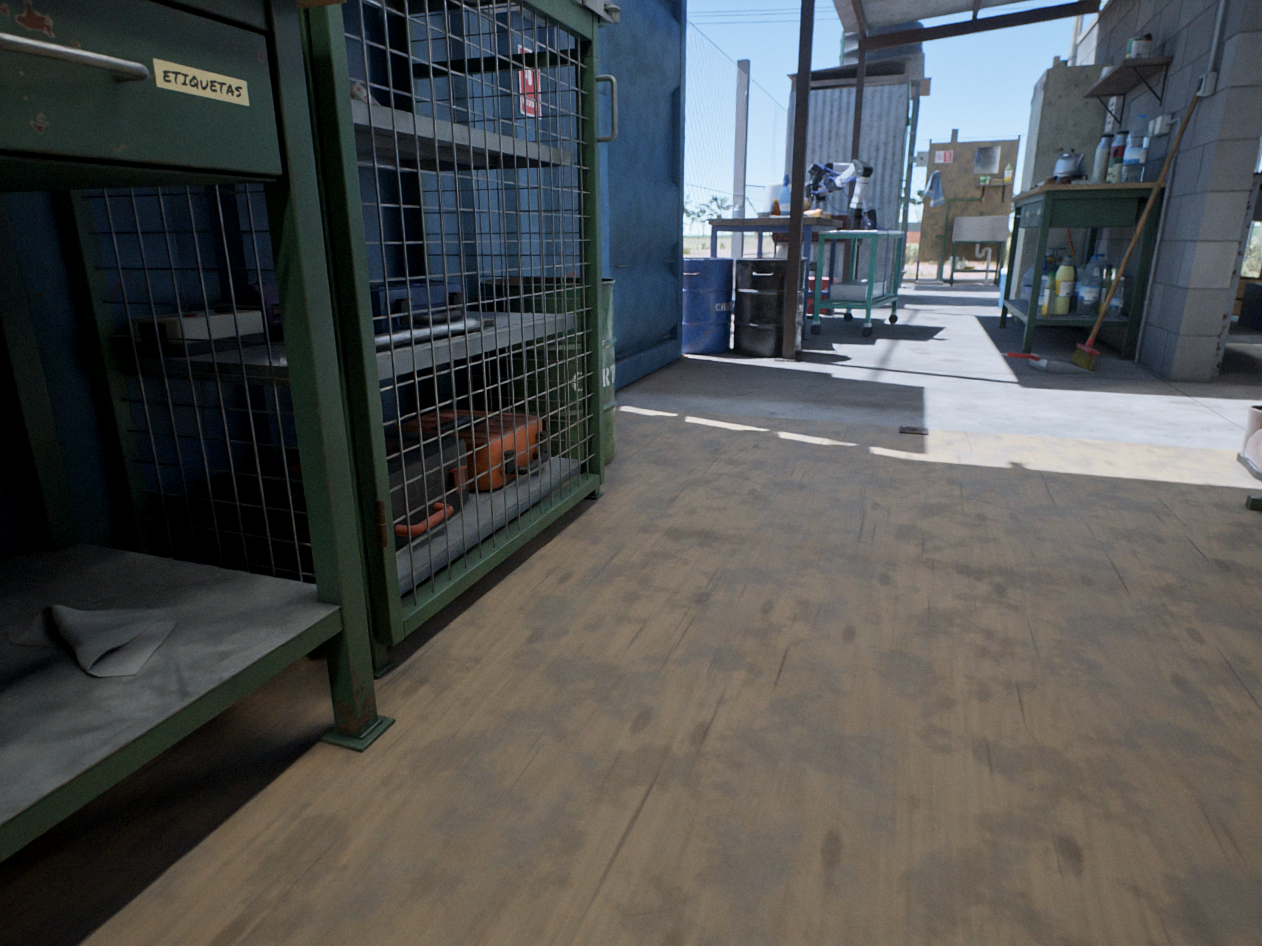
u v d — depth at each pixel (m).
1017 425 2.669
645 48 3.204
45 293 1.163
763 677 1.154
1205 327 3.367
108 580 1.026
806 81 3.697
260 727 1.043
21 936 0.732
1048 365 3.675
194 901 0.769
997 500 1.916
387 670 1.178
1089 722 1.042
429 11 1.750
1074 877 0.791
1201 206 3.286
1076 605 1.371
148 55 0.649
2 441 1.094
